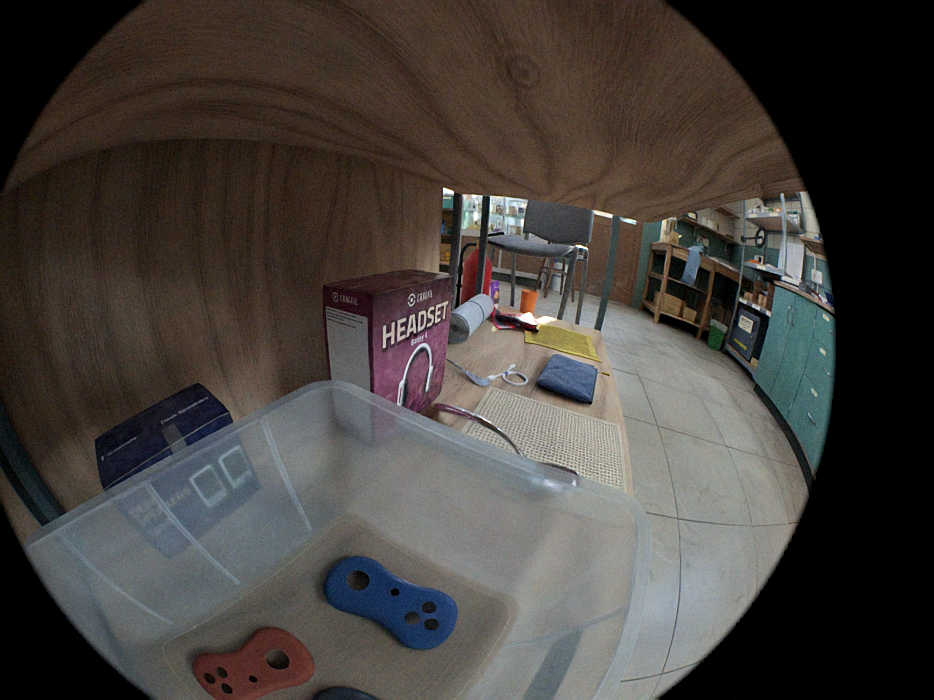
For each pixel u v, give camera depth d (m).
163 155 0.178
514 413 0.456
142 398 0.240
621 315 1.936
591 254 2.535
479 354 0.685
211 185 0.256
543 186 0.393
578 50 0.052
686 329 1.813
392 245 0.635
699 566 0.155
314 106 0.154
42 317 0.090
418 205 0.680
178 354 0.283
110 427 0.194
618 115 0.096
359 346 0.319
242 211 0.311
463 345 0.734
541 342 0.774
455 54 0.086
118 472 0.124
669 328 1.744
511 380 0.568
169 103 0.076
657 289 2.146
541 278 2.536
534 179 0.359
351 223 0.502
